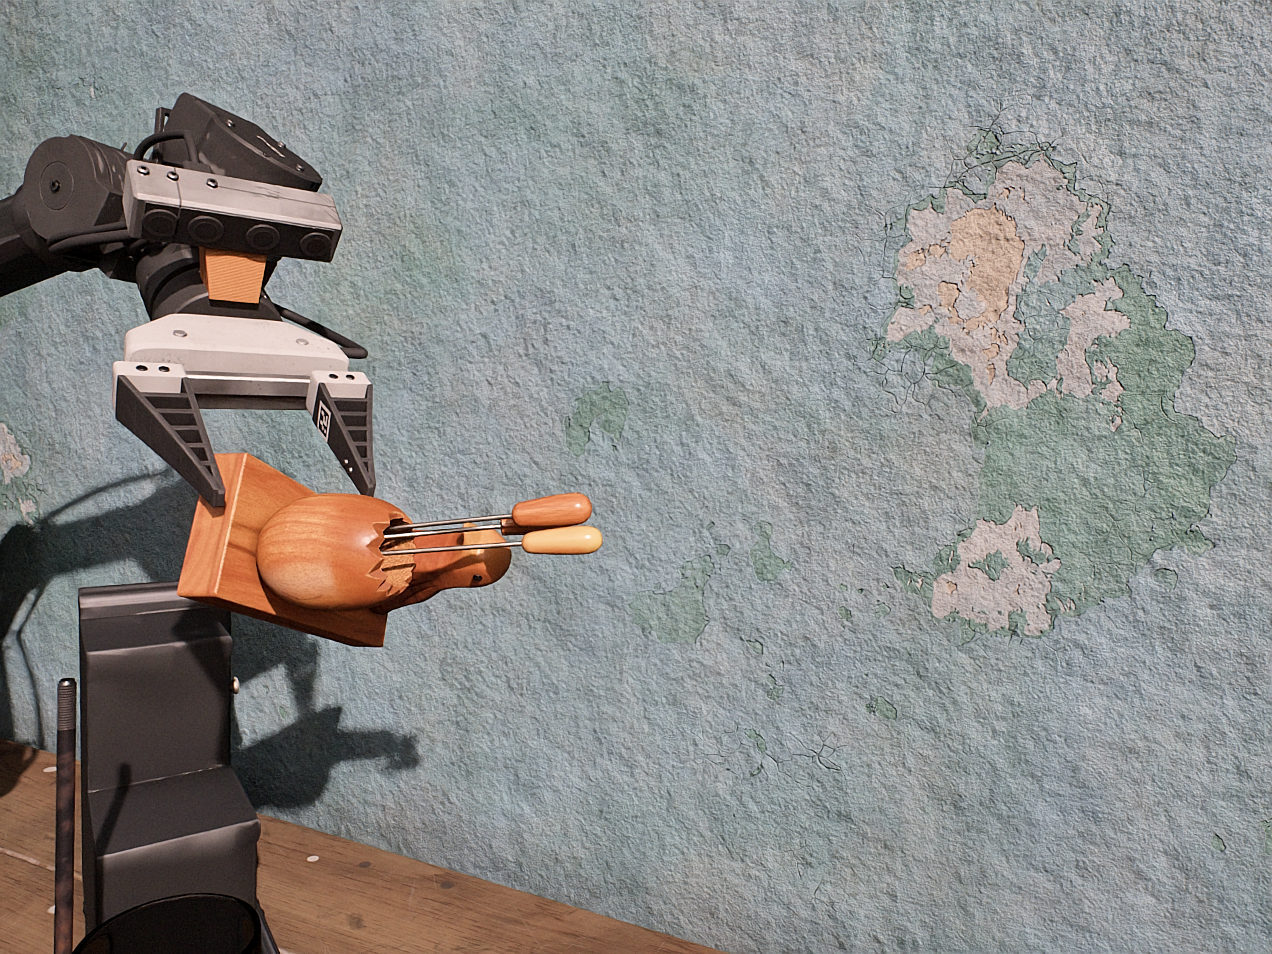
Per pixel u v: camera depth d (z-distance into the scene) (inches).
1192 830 20.66
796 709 24.13
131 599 25.73
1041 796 21.87
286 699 31.28
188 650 23.24
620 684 26.14
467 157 27.21
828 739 23.83
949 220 21.96
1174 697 20.65
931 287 22.20
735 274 24.13
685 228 24.62
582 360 26.05
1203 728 20.46
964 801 22.57
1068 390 21.14
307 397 16.48
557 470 26.57
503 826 28.01
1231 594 20.10
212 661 23.61
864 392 22.97
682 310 24.77
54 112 34.27
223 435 31.77
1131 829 21.15
